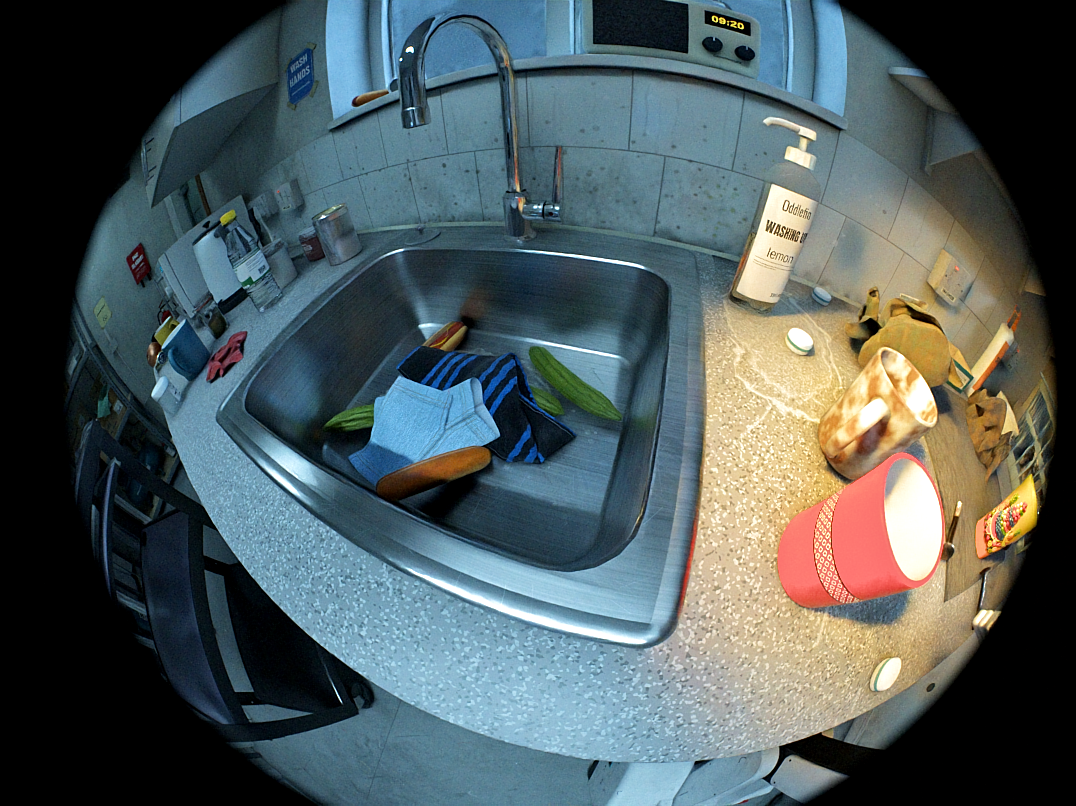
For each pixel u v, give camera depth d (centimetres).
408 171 41.8
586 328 47.8
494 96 28.7
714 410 22.7
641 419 29.9
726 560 15.3
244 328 34.3
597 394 40.7
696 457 19.7
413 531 16.7
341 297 38.0
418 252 44.5
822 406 22.6
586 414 43.0
